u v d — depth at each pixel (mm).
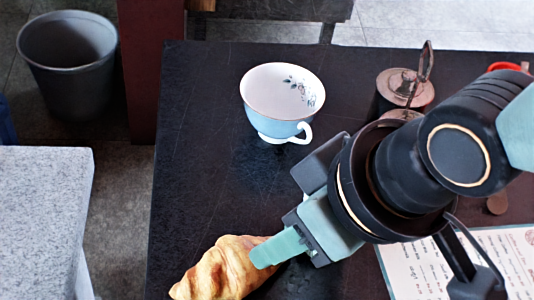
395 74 727
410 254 629
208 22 2103
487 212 679
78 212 976
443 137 250
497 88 250
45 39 1704
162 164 682
